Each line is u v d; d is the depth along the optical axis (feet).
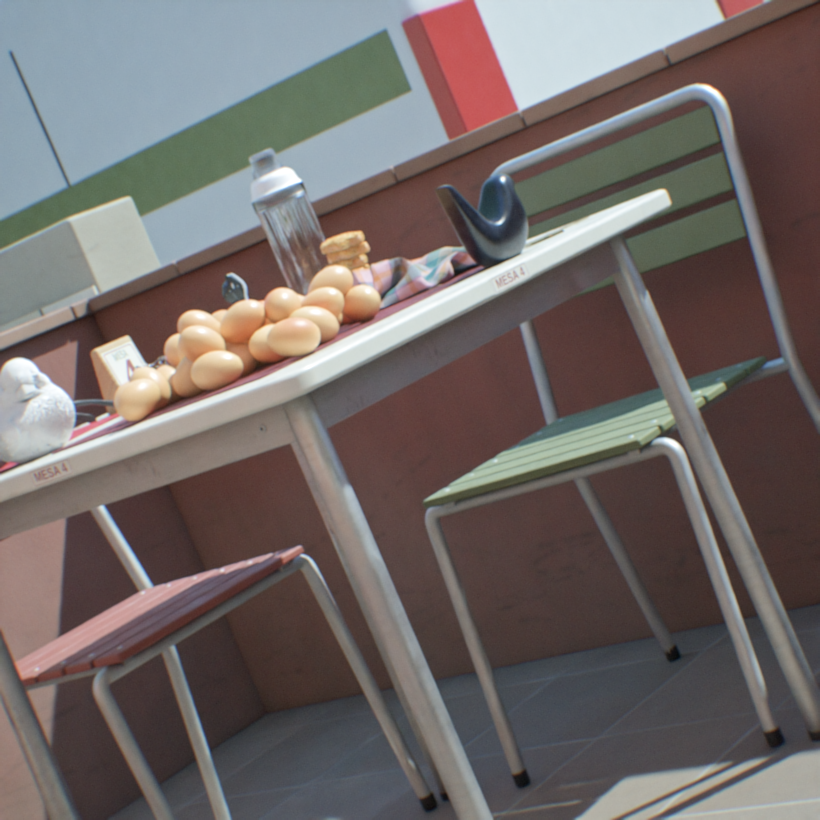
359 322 8.198
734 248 10.967
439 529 10.319
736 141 10.286
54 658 10.118
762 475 11.333
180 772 13.787
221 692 14.206
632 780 9.761
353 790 11.595
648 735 10.341
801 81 10.420
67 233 15.287
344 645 10.579
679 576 11.900
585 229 8.515
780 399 11.105
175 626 9.738
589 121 11.248
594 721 10.967
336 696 13.963
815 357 10.892
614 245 8.994
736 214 10.315
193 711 11.457
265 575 10.223
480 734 11.641
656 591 12.036
